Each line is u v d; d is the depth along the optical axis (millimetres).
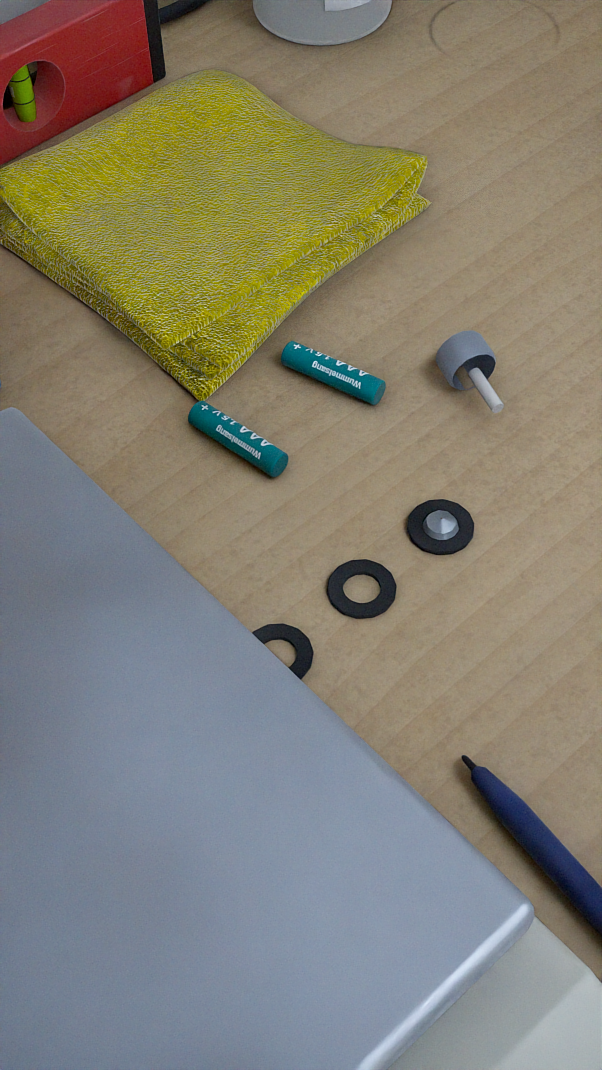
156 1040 274
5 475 365
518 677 436
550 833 394
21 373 522
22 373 522
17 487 363
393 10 667
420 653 442
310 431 501
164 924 289
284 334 532
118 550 349
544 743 421
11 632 335
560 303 540
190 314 518
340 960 284
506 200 578
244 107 596
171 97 595
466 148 600
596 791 411
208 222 557
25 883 295
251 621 451
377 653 442
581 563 463
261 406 509
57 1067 271
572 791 411
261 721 318
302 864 297
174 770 311
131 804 306
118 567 346
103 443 500
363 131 609
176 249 543
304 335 531
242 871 296
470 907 290
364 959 284
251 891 293
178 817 304
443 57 642
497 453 493
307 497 482
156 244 544
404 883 294
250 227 550
